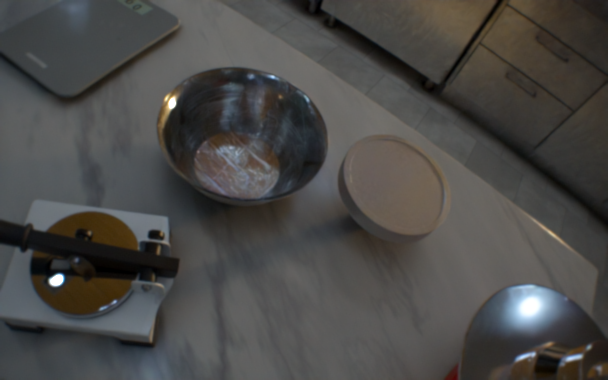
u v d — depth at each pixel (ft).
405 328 1.349
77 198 1.304
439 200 1.356
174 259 1.035
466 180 1.810
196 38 1.876
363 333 1.305
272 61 1.913
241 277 1.308
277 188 1.479
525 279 1.591
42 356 1.022
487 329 0.696
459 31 5.567
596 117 5.161
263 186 1.503
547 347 0.666
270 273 1.341
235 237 1.379
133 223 1.157
